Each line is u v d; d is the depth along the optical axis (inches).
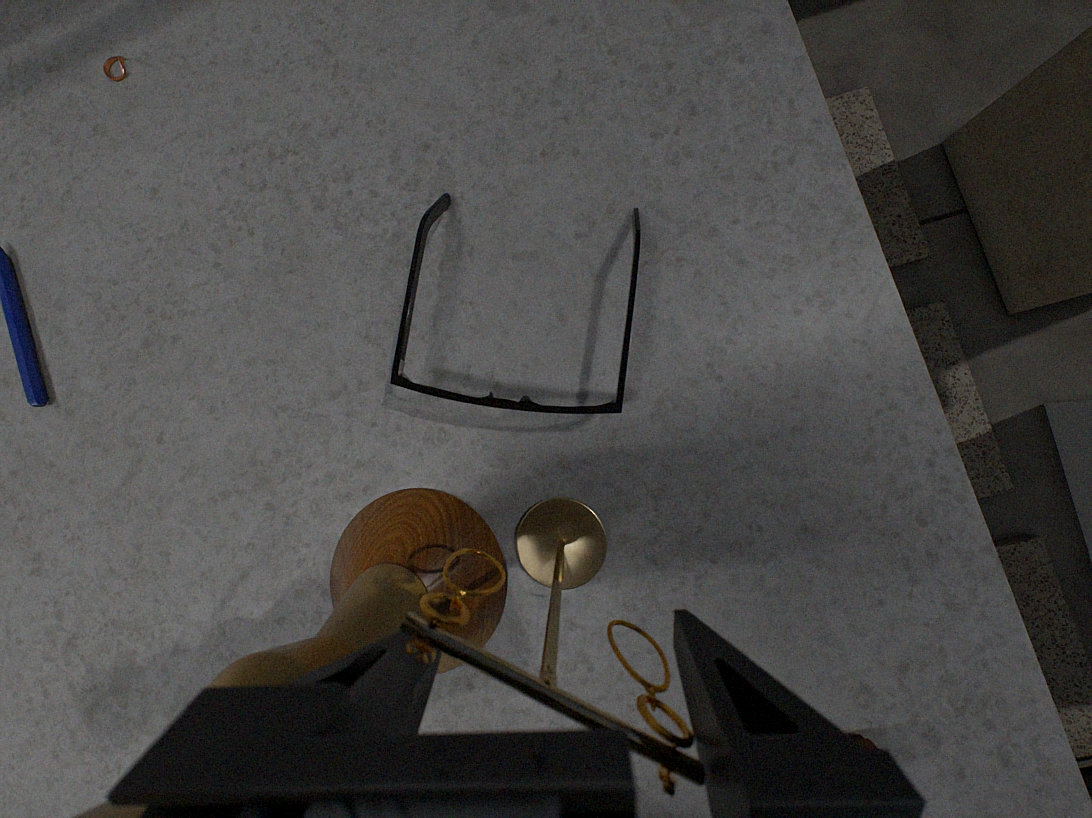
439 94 9.71
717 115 9.05
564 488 8.75
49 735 9.42
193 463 9.59
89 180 10.43
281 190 9.90
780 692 3.26
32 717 9.49
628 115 9.24
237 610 9.22
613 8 9.46
